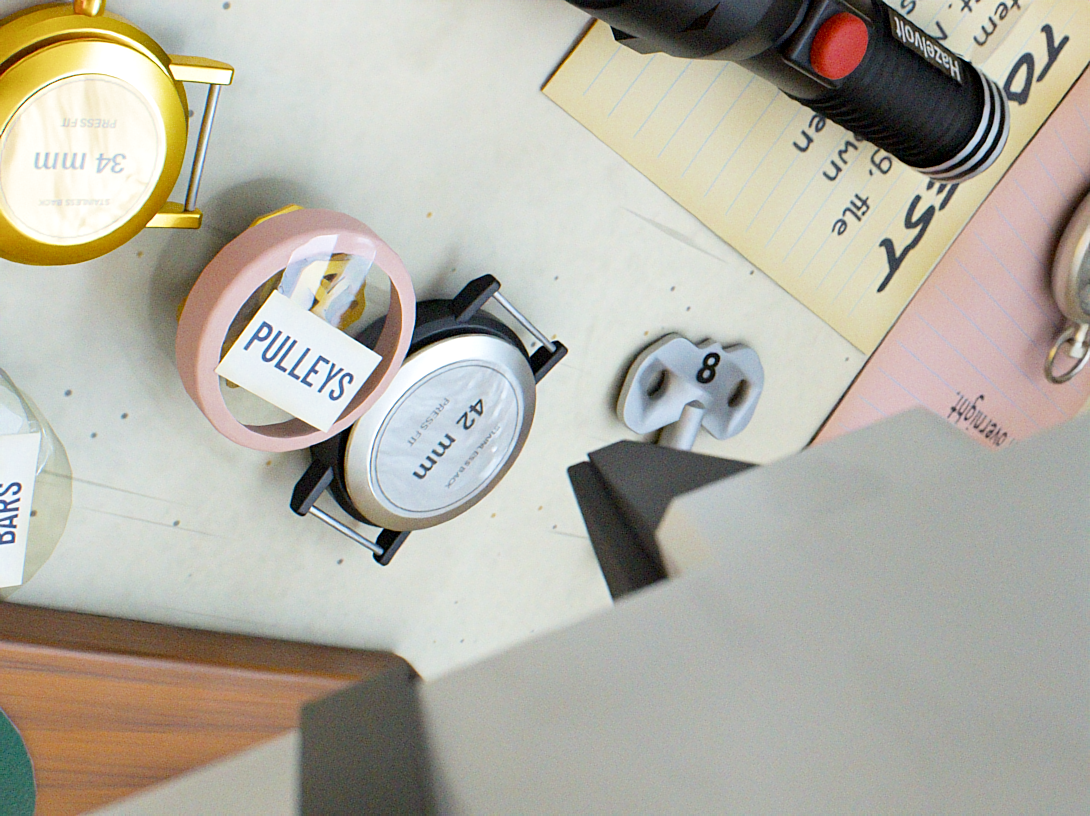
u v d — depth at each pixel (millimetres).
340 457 236
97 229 175
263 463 233
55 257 173
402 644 284
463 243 246
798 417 356
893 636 54
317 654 258
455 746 52
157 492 218
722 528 74
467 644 300
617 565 99
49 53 159
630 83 257
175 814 51
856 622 56
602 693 54
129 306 198
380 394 221
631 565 96
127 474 211
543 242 261
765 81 285
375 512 244
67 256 174
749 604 58
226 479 228
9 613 199
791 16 238
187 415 216
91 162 170
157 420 212
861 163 323
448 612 291
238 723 240
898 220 345
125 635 217
